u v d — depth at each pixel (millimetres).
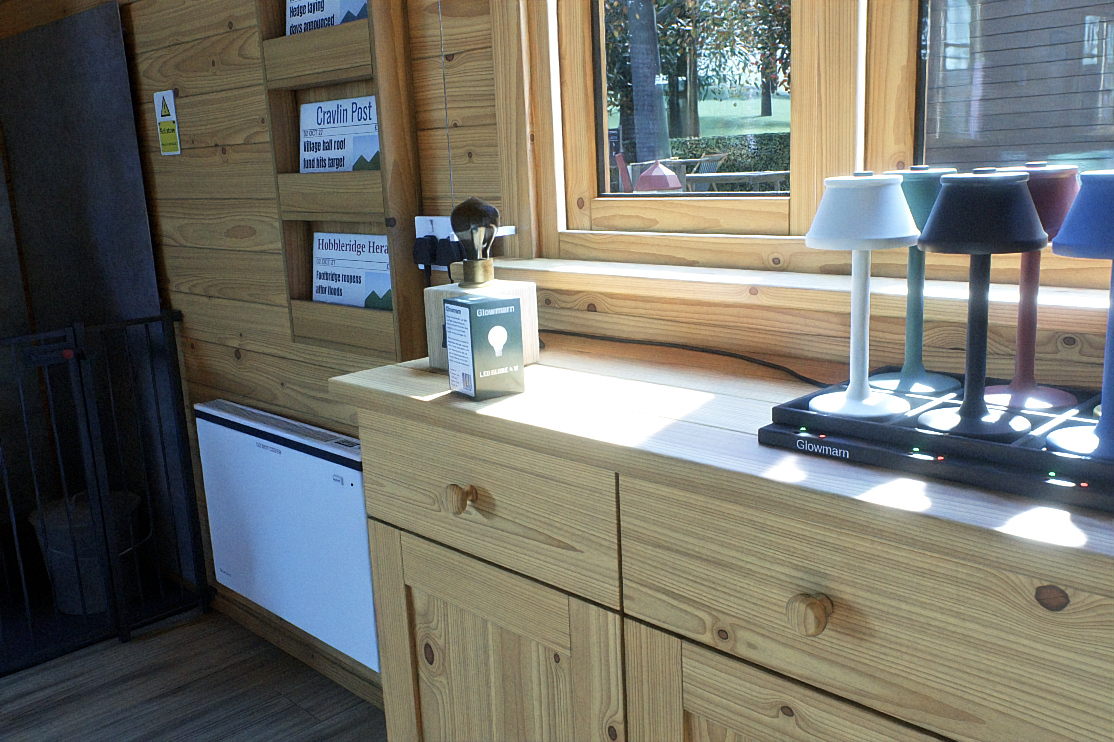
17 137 2950
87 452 2339
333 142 1794
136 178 2418
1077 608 655
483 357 1065
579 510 979
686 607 902
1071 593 655
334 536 1921
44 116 2766
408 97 1643
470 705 1192
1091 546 626
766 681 852
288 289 1921
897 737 770
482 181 1571
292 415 2146
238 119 2075
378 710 2095
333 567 1947
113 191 2529
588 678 1017
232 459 2177
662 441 892
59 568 2559
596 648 999
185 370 2491
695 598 892
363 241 1799
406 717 1287
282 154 1876
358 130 1737
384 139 1620
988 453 750
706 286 1161
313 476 1936
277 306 2107
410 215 1674
